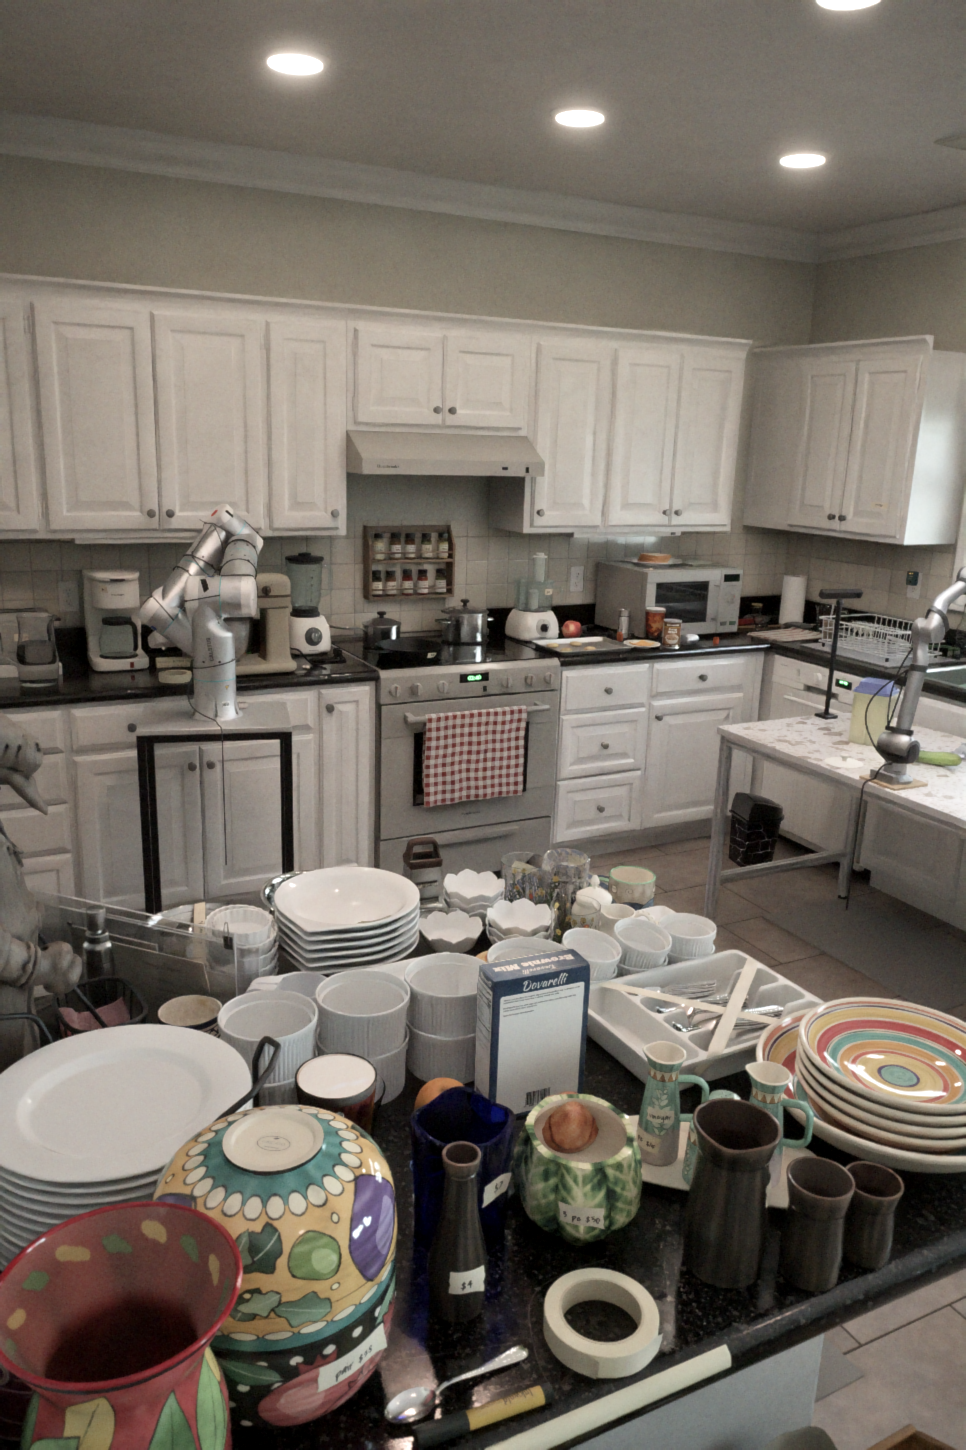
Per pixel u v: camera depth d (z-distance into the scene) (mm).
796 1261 1074
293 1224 840
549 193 4307
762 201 4344
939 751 3571
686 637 4548
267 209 3921
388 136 3579
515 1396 930
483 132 3497
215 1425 760
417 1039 1395
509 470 4113
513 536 4709
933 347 4555
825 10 2443
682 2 2424
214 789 3716
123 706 3514
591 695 4340
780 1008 1564
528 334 4173
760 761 4860
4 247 3578
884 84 2920
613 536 4606
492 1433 913
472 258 4316
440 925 1787
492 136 3540
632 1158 1117
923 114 3167
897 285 4690
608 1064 1460
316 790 3915
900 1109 1211
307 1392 856
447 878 1859
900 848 4163
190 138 3673
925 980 3636
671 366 4482
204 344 3632
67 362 3457
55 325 3419
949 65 2762
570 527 4465
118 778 3561
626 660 4361
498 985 1278
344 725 3880
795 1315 1054
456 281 4310
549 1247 1125
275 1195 855
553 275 4493
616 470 4486
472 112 3287
